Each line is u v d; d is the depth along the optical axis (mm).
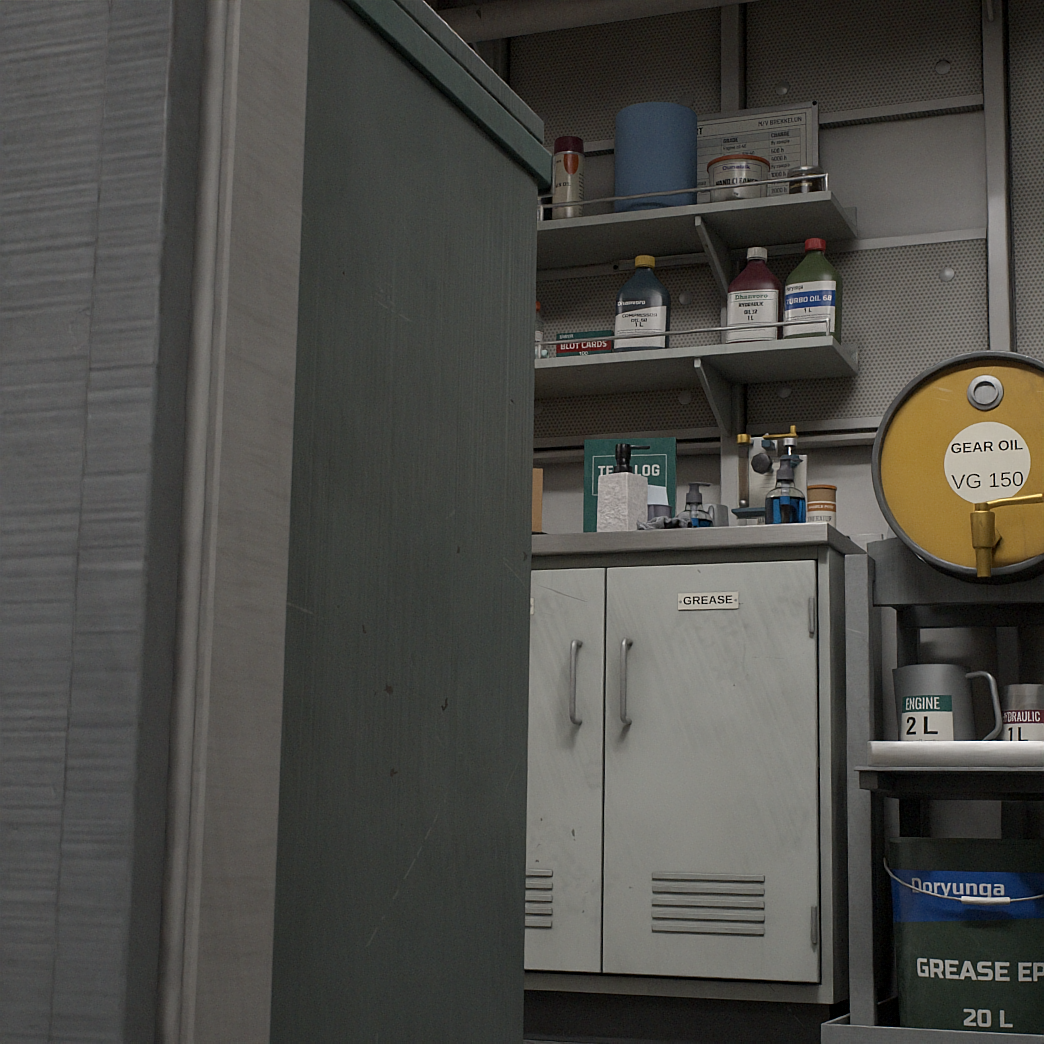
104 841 872
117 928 862
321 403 1191
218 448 941
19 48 981
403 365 1309
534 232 1564
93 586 897
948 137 3934
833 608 3304
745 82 4107
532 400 1542
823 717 3246
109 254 925
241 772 946
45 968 886
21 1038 885
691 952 3244
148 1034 873
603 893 3333
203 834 910
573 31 4256
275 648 985
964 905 2978
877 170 3977
